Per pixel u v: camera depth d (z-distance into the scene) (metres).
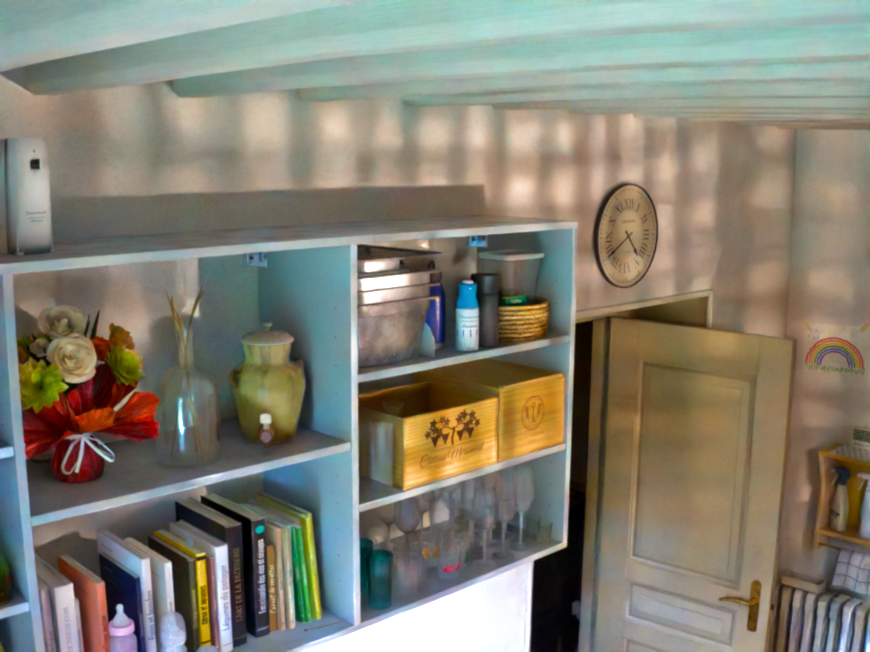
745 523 3.744
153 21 0.935
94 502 1.839
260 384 2.178
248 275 2.438
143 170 2.206
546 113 3.113
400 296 2.337
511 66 1.510
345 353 2.238
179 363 2.336
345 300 2.217
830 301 4.244
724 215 3.923
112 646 2.170
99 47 1.116
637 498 4.051
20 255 1.795
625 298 3.525
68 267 1.743
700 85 2.047
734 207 3.970
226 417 2.446
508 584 3.285
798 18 0.856
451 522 3.010
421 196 2.796
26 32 1.120
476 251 2.976
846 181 4.126
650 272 3.613
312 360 2.329
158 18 0.925
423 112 2.760
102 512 2.241
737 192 3.973
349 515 2.297
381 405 2.663
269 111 2.416
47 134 2.039
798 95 1.913
